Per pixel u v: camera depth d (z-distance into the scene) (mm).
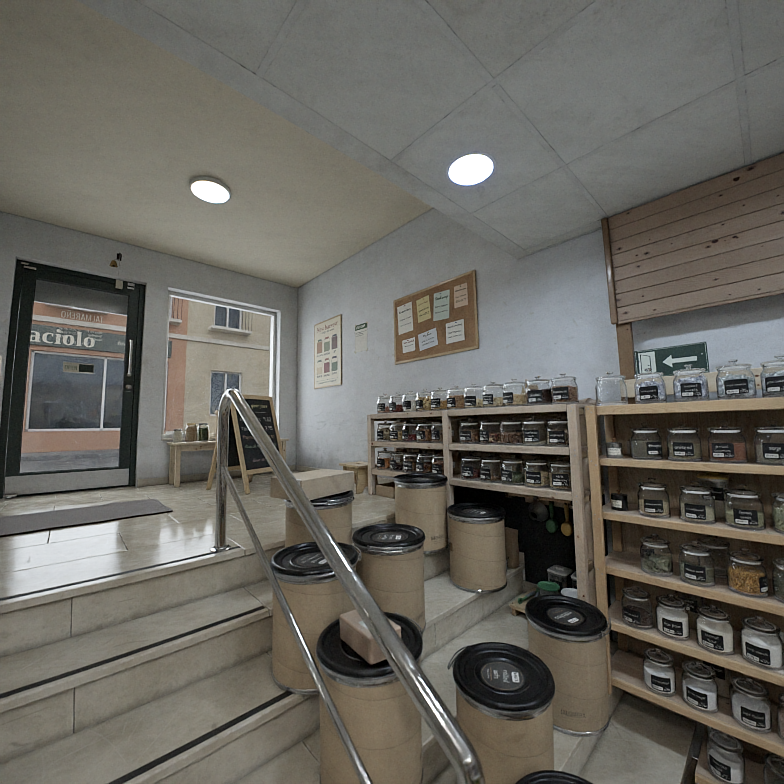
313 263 4152
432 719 681
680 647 1463
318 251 3866
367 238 3616
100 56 1728
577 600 1707
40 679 1021
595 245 2118
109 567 1445
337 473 1770
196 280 4009
